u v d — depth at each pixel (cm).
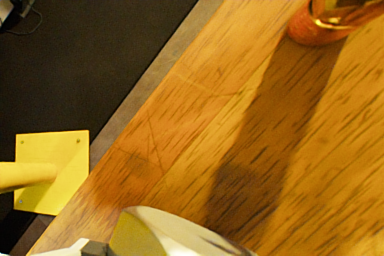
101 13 99.9
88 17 102.9
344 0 6.7
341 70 8.1
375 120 7.6
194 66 10.4
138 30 91.2
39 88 112.7
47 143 105.9
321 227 8.0
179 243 6.0
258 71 9.3
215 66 10.0
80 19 104.9
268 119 9.0
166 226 7.4
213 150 9.8
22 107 116.8
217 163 9.6
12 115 119.6
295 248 8.3
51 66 110.4
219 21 10.1
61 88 106.4
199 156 10.0
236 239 9.1
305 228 8.2
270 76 9.1
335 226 7.8
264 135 9.0
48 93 109.7
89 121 97.8
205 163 9.9
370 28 7.9
